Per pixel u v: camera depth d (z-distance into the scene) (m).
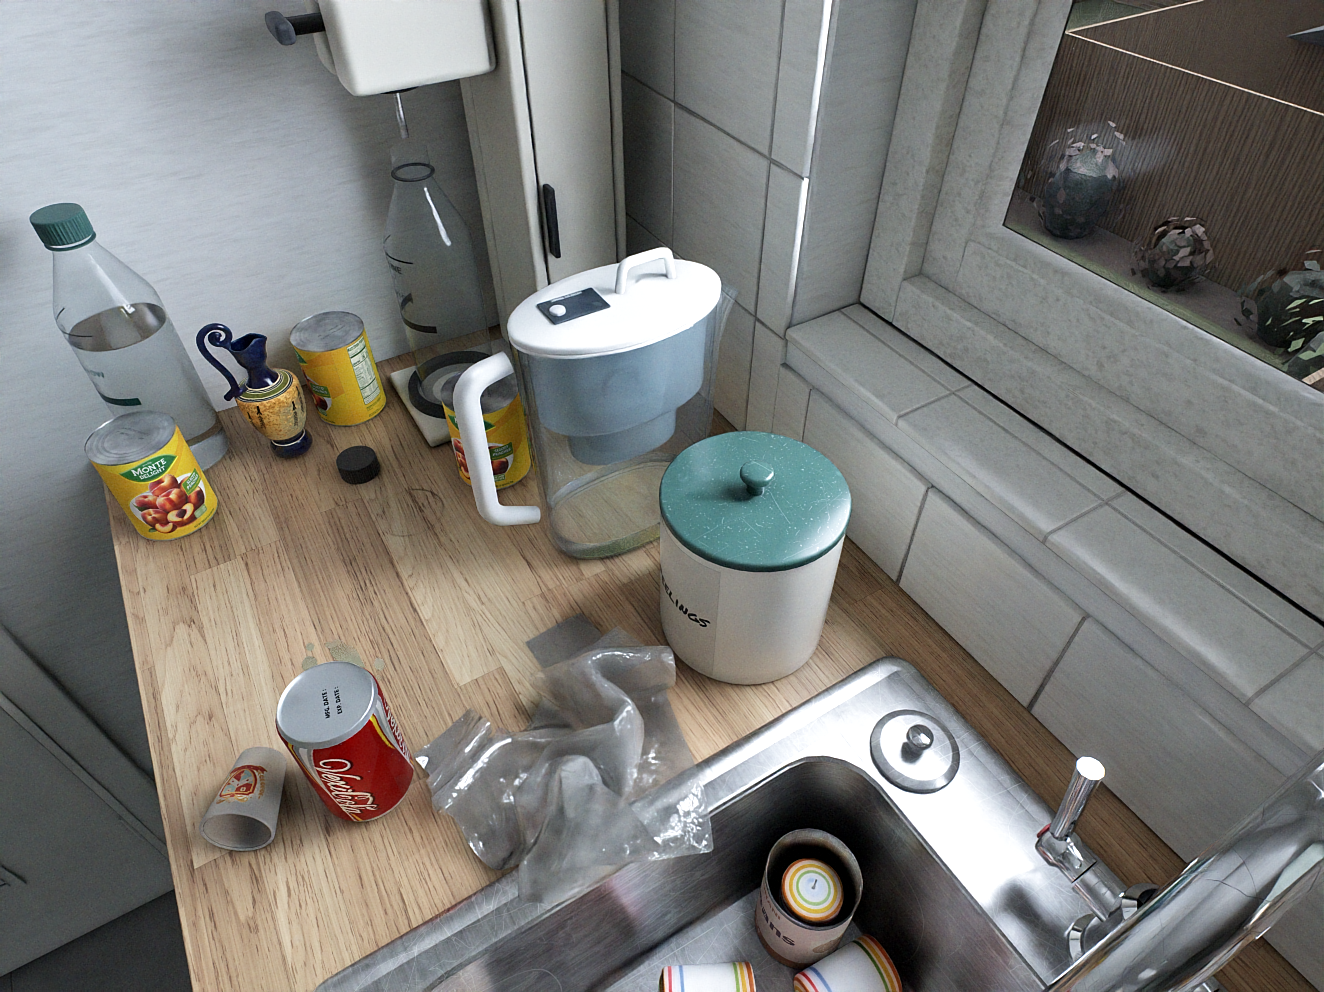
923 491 0.669
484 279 1.008
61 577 0.955
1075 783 0.486
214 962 0.531
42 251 0.750
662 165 0.832
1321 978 0.511
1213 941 0.232
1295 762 0.481
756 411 0.853
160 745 0.639
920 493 0.673
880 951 0.645
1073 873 0.515
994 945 0.550
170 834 0.589
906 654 0.699
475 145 0.822
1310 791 0.241
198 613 0.729
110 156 0.733
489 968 0.549
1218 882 0.235
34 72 0.671
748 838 0.664
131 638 0.710
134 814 1.236
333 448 0.886
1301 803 0.239
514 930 0.543
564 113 0.726
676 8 0.714
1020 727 0.650
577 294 0.634
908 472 0.677
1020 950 0.534
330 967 0.529
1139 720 0.561
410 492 0.838
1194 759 0.533
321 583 0.753
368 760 0.545
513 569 0.766
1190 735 0.529
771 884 0.720
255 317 0.889
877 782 0.616
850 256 0.734
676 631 0.673
